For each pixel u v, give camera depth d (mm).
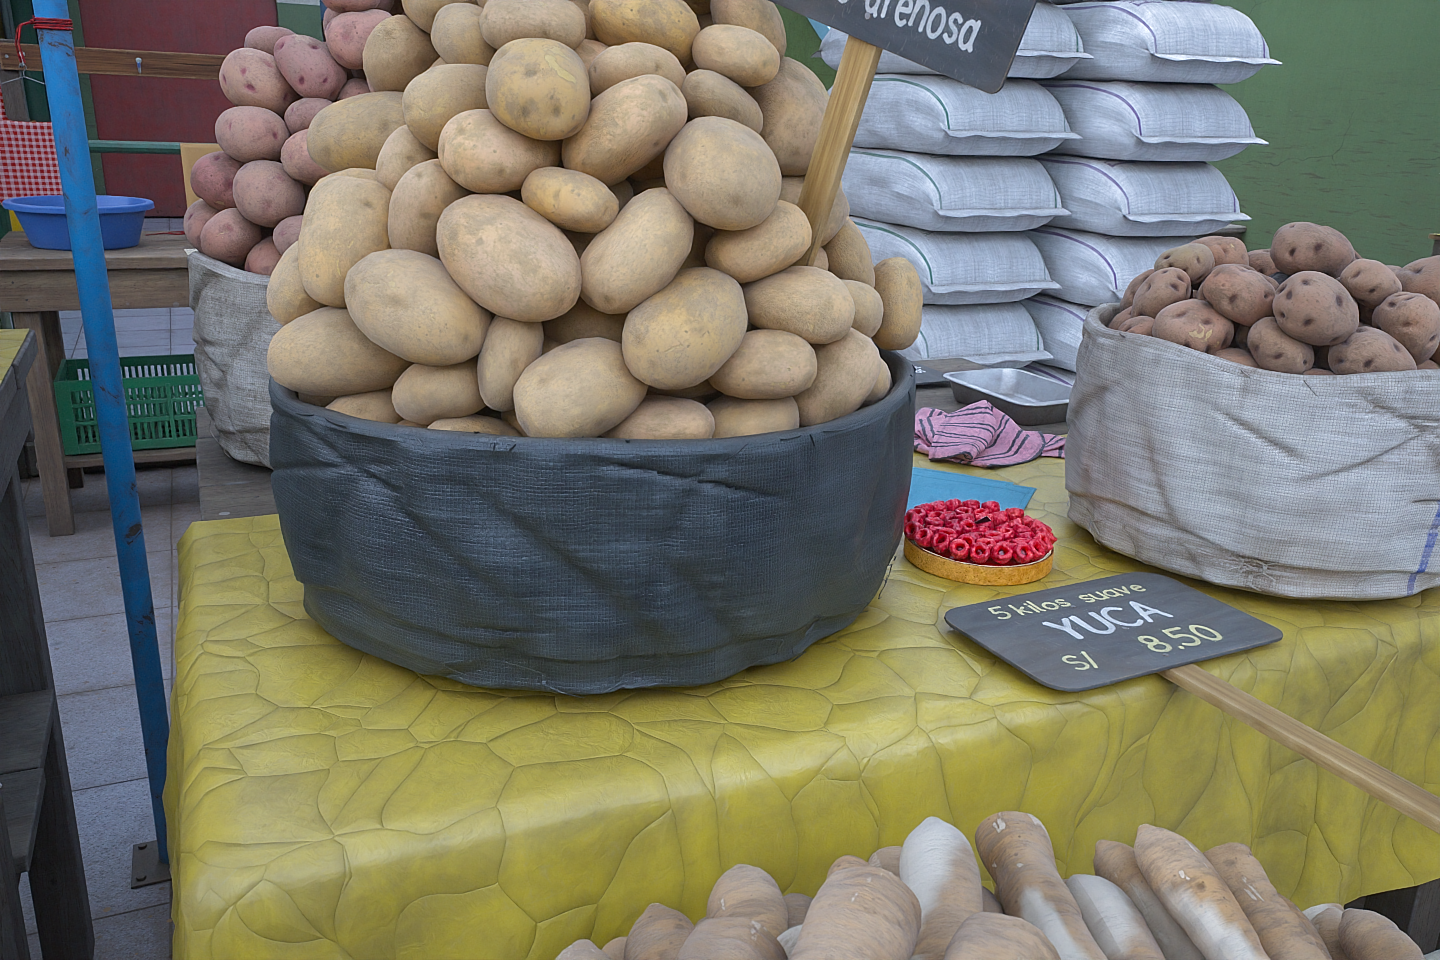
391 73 1006
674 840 831
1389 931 732
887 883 590
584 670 893
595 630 875
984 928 573
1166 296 1223
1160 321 1175
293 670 956
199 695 916
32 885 1674
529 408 836
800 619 951
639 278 836
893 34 857
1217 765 1045
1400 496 1087
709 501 858
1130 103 3695
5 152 3359
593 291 847
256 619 1042
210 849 733
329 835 753
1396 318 1093
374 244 900
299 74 1322
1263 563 1131
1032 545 1183
